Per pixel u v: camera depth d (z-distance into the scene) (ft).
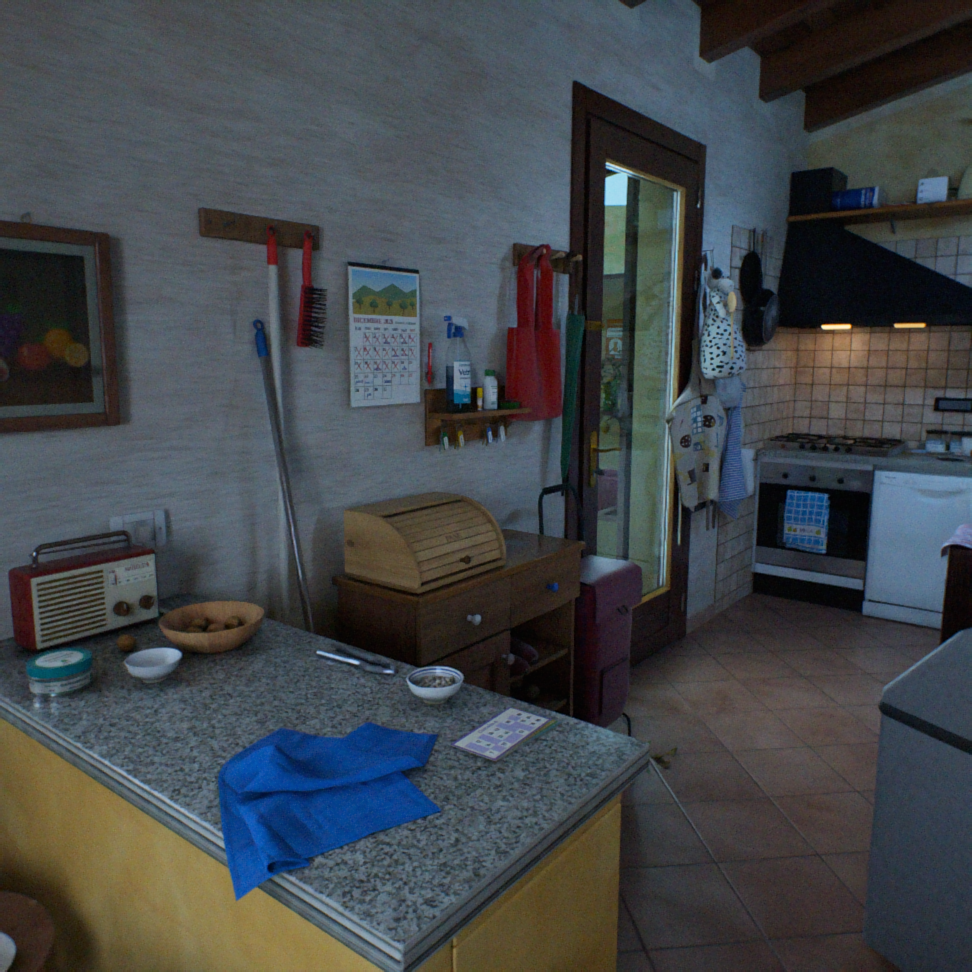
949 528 13.406
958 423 14.976
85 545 5.137
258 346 6.241
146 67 5.405
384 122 7.124
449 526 7.122
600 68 9.788
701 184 12.226
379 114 7.069
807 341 16.462
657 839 7.798
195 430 5.955
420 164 7.527
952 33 13.998
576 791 3.276
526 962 3.199
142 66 5.383
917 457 14.084
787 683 11.489
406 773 3.415
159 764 3.486
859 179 15.536
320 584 7.059
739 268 13.788
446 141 7.774
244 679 4.394
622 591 9.066
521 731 3.766
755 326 13.941
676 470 12.310
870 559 14.242
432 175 7.668
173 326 5.738
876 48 12.593
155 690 4.250
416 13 7.300
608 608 8.850
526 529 9.495
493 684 7.471
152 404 5.670
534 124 8.853
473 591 7.075
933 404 15.193
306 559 6.907
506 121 8.465
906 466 13.703
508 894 3.046
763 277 14.189
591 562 9.425
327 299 6.812
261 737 3.732
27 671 4.188
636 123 10.512
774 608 14.866
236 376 6.186
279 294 6.424
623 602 9.119
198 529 6.055
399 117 7.260
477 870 2.775
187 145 5.688
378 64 7.005
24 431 4.937
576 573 8.441
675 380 12.220
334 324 6.899
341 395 7.038
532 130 8.835
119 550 5.225
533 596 7.838
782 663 12.229
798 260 15.189
